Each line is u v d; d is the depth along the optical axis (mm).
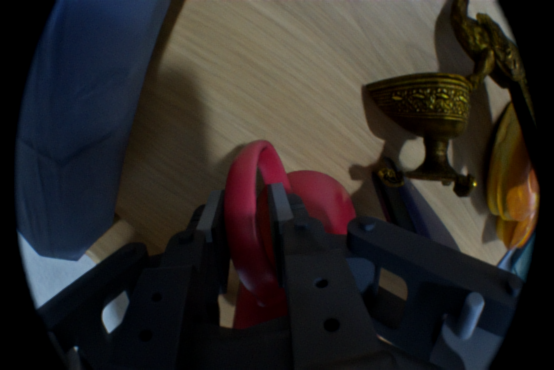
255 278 88
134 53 86
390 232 61
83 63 60
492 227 179
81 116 72
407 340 50
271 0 117
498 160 123
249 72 137
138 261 58
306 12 119
